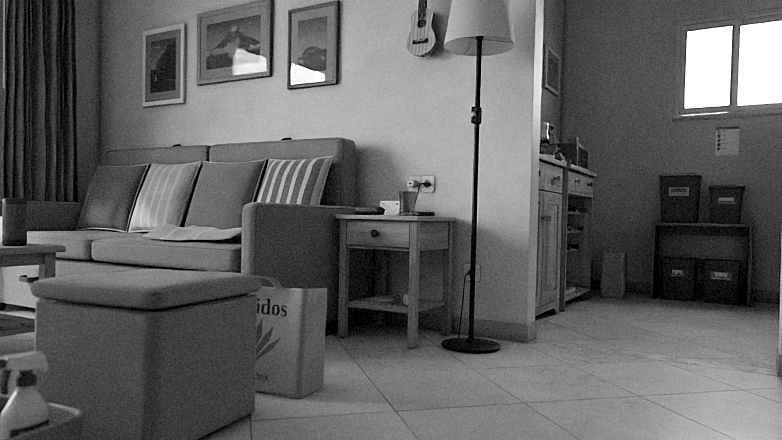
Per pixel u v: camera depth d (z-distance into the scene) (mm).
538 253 3151
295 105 3333
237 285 1521
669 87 4574
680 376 2150
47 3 3711
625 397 1875
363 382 1971
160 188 3359
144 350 1283
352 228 2643
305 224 2535
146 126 3972
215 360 1460
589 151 4873
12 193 3511
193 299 1375
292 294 1807
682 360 2402
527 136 2664
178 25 3774
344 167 2946
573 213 4069
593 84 4856
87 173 4163
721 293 4138
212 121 3662
